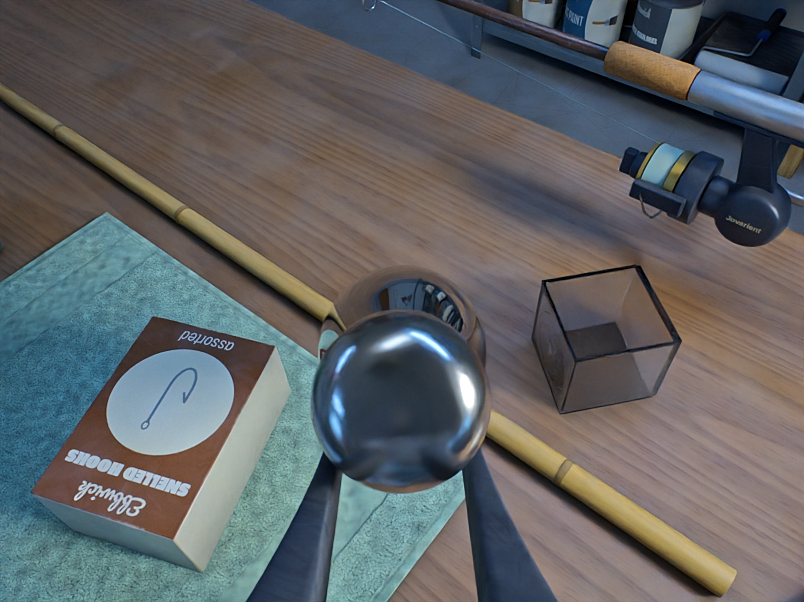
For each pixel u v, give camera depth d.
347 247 0.651
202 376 0.481
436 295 0.224
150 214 0.690
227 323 0.594
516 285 0.614
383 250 0.647
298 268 0.637
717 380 0.544
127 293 0.620
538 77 2.093
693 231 0.647
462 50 2.203
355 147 0.746
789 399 0.531
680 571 0.454
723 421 0.521
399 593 0.451
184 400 0.469
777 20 1.856
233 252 0.631
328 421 0.150
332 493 0.162
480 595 0.143
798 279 0.606
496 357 0.566
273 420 0.522
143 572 0.463
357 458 0.149
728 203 0.521
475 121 0.767
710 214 0.539
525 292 0.608
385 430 0.147
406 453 0.148
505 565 0.137
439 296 0.225
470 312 0.240
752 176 0.508
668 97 1.838
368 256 0.643
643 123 1.932
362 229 0.666
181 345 0.499
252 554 0.467
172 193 0.709
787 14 1.918
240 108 0.799
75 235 0.670
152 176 0.728
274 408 0.519
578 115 1.967
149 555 0.468
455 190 0.696
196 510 0.429
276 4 2.434
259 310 0.607
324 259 0.643
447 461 0.150
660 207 0.541
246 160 0.739
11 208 0.704
